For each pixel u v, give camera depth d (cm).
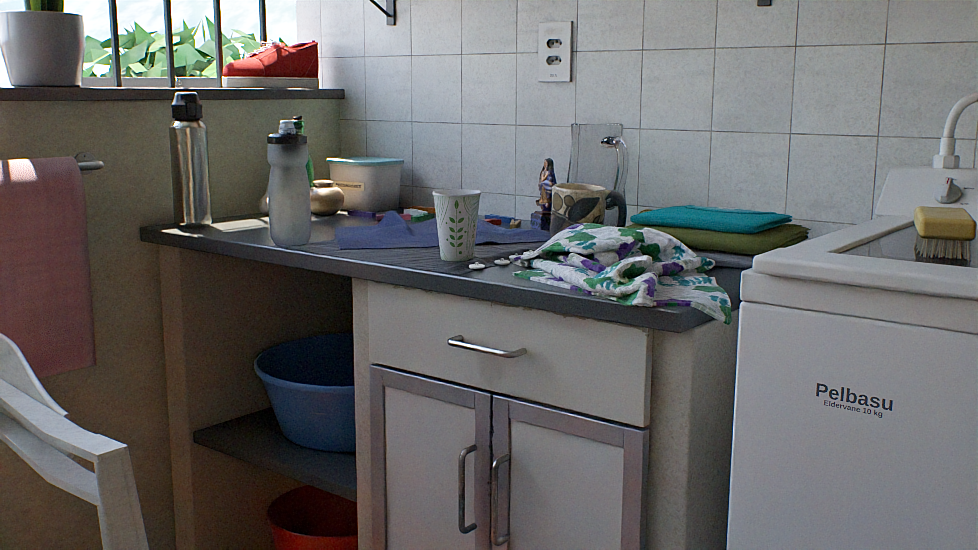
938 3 152.9
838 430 104.6
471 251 157.1
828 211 168.4
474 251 166.3
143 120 197.1
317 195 210.2
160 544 212.5
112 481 116.6
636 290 125.4
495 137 210.7
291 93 223.9
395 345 157.3
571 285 135.9
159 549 212.5
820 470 106.5
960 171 143.3
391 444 162.0
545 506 143.5
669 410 129.9
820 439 106.0
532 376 140.9
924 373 98.2
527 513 145.9
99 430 197.6
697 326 127.1
